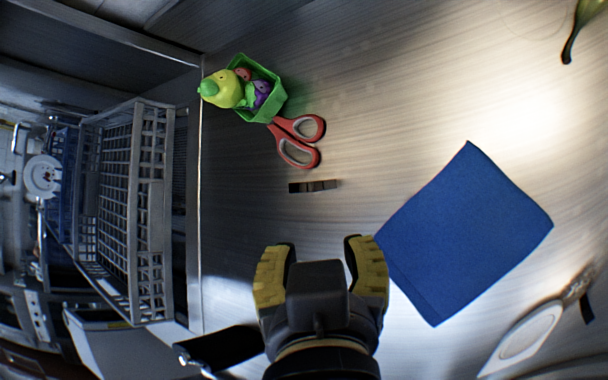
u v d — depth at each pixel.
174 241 0.757
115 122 0.820
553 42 0.205
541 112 0.198
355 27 0.391
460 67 0.276
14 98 1.164
